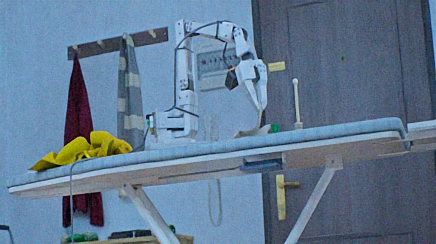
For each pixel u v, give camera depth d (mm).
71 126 4928
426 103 4138
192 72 2088
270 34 4556
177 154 1935
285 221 4427
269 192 4479
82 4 5112
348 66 4343
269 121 4516
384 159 4214
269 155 1888
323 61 4407
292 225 4407
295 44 4486
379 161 4225
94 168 2045
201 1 4759
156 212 2154
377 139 1754
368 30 4309
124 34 4876
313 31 4446
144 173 2057
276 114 4502
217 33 2014
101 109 4988
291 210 4417
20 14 5311
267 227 4465
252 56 1991
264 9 4584
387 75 4243
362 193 4252
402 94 4193
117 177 2099
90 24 5074
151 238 4449
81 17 5107
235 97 4617
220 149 1889
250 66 1968
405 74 4200
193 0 4782
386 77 4245
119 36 4960
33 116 5198
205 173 2033
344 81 4346
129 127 4797
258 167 1833
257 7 4599
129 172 2028
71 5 5147
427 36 4159
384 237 4179
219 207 4582
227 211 4580
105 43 4998
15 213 5195
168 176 2076
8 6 5359
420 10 4189
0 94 5233
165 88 4813
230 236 4559
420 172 4123
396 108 4207
